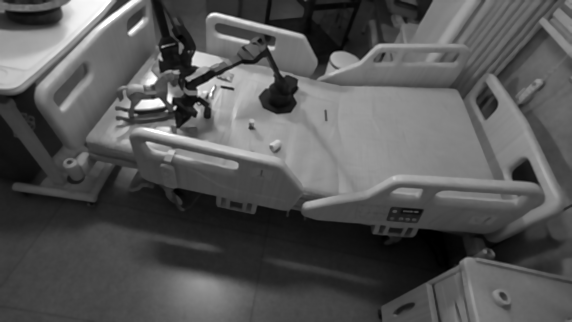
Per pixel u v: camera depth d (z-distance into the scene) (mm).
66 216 1692
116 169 1934
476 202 1150
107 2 1488
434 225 1283
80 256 1577
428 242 2016
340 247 1883
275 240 1833
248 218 1891
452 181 1079
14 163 1625
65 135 1247
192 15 3285
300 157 1457
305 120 1628
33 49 1184
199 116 1503
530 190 1039
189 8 3366
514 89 1721
